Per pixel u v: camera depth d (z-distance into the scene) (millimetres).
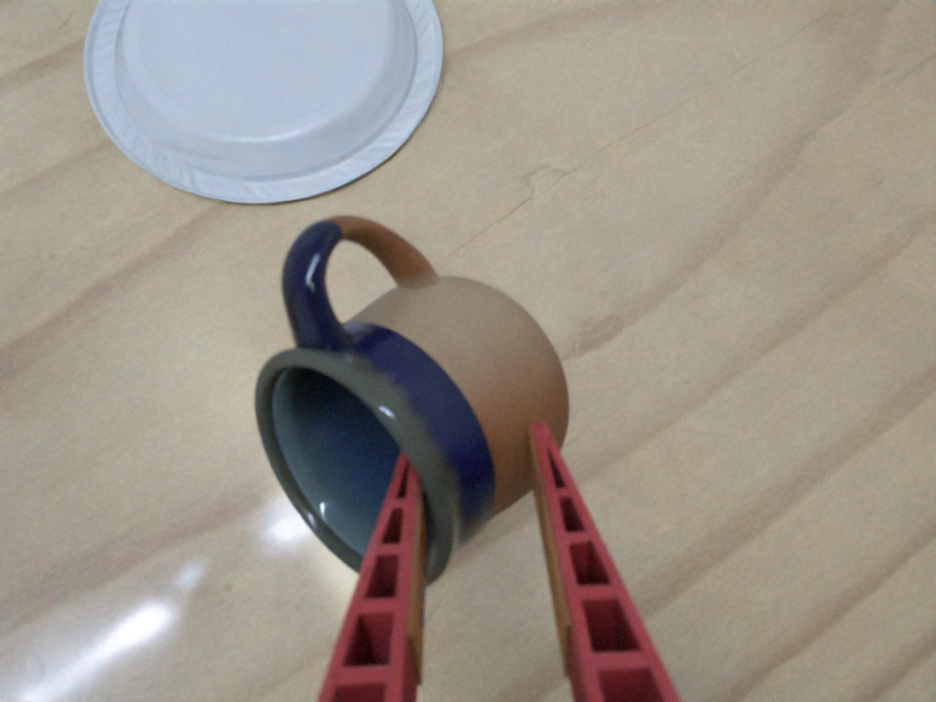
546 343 183
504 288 324
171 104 320
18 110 338
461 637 278
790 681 280
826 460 308
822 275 336
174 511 286
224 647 272
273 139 319
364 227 162
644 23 376
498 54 364
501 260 328
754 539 296
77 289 312
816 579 292
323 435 207
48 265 315
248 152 322
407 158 342
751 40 376
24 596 273
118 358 304
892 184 354
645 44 372
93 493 286
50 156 332
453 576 284
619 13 377
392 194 336
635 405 311
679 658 280
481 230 333
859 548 297
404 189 337
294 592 279
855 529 299
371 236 166
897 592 292
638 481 300
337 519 198
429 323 168
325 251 152
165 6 337
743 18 381
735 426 310
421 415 147
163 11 336
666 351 319
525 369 171
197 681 268
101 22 354
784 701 277
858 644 285
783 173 352
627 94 361
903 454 311
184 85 325
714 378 317
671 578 289
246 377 305
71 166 331
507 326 174
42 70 346
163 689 266
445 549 150
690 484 301
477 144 347
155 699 265
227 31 335
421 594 130
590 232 336
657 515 297
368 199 334
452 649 276
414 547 130
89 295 312
